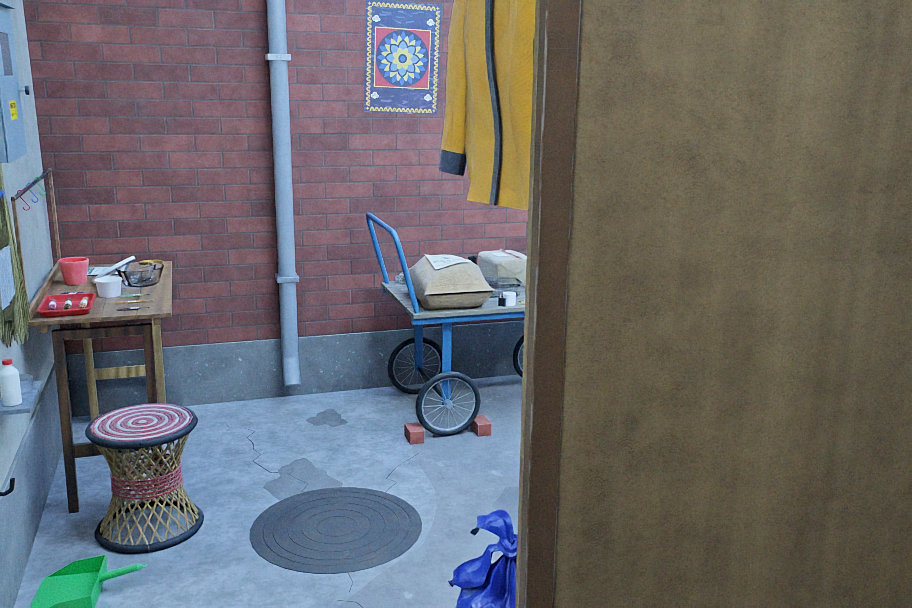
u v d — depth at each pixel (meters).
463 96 1.436
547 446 1.040
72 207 3.797
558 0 0.910
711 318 1.091
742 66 1.017
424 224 4.293
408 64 4.077
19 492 2.757
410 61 4.076
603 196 1.004
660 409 1.102
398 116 4.124
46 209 3.754
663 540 1.154
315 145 4.041
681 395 1.106
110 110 3.748
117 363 4.008
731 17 0.997
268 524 3.063
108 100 3.736
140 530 2.890
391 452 3.664
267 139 3.970
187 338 4.083
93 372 3.895
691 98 1.007
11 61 2.430
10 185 3.007
